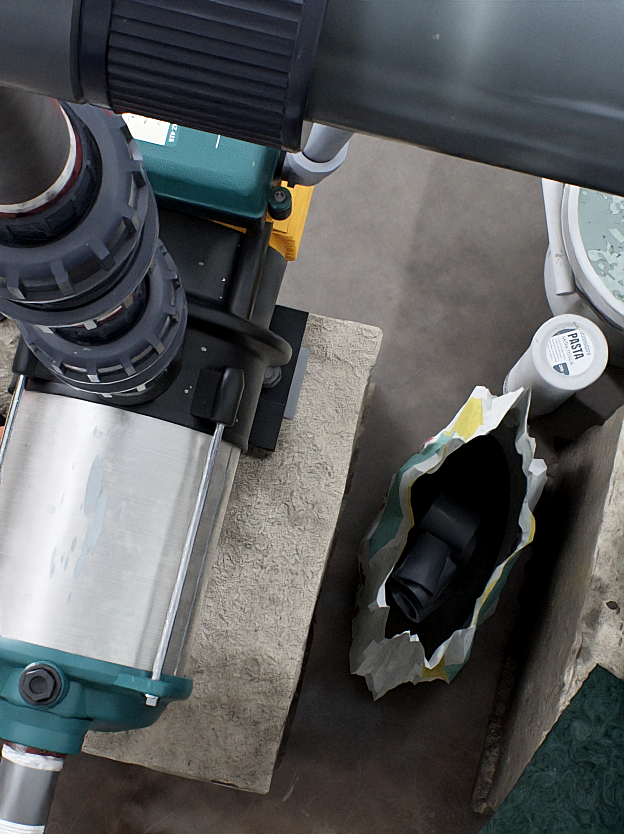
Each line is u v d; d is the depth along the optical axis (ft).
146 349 2.947
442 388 5.280
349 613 5.206
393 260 5.322
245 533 4.149
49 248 2.178
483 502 5.244
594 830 4.057
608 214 4.836
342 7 1.215
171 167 3.454
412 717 5.174
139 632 3.613
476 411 4.596
